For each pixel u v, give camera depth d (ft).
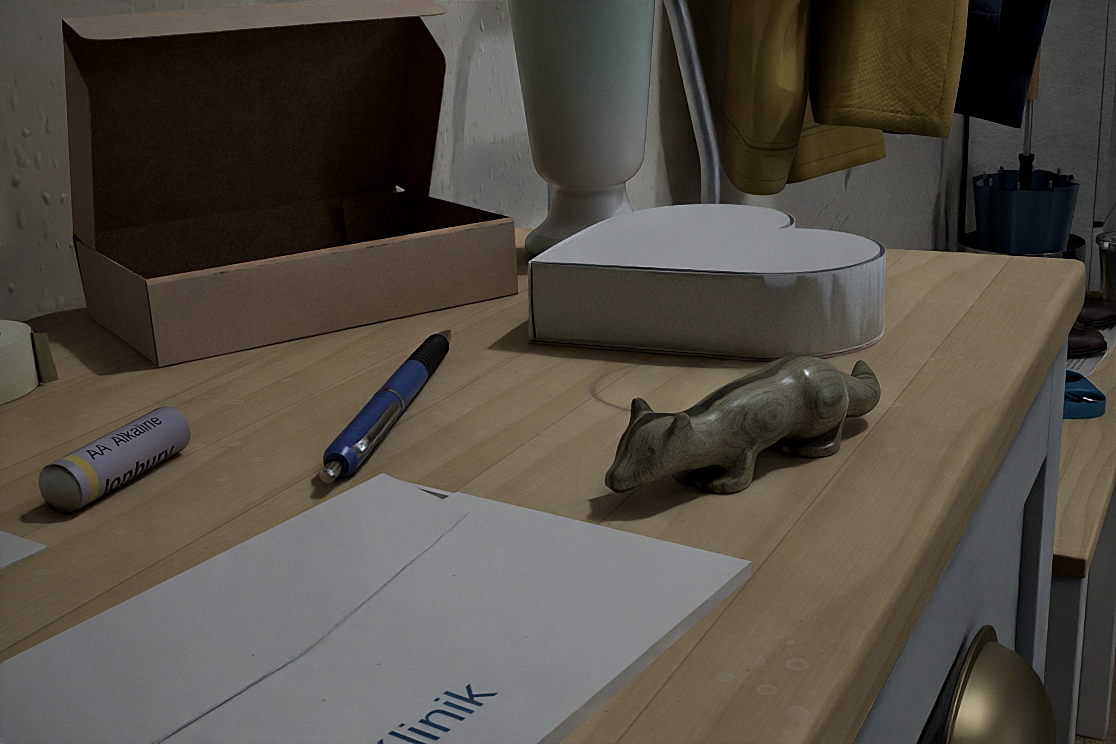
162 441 1.235
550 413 1.343
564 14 1.837
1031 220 6.633
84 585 1.014
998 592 1.698
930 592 1.062
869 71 3.421
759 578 0.969
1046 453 1.793
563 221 1.977
